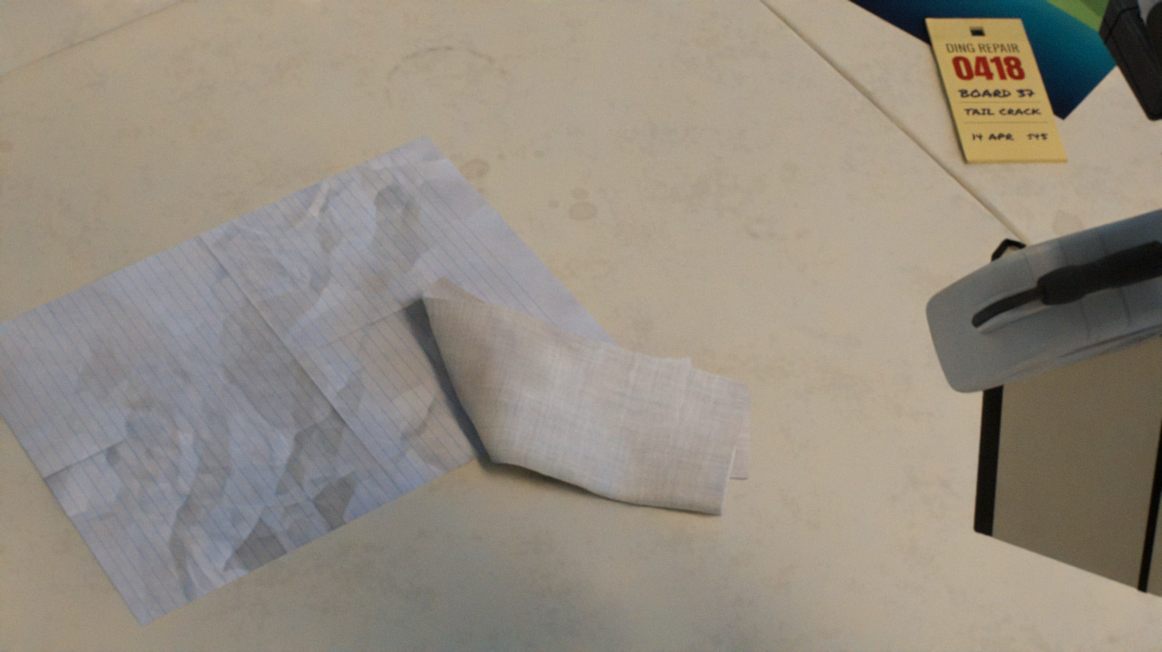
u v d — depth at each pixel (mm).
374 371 1179
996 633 1092
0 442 1133
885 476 1153
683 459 1141
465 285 1222
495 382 1152
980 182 1299
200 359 1177
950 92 1342
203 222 1242
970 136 1318
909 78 1354
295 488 1126
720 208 1272
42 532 1098
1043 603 1105
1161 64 703
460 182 1273
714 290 1231
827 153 1307
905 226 1271
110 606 1072
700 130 1313
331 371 1177
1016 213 1284
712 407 1164
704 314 1219
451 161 1284
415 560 1102
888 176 1297
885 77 1354
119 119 1292
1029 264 721
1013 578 1114
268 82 1319
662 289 1229
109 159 1271
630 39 1362
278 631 1069
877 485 1148
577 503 1130
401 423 1157
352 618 1077
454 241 1243
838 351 1207
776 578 1107
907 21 1389
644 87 1334
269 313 1201
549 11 1375
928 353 1210
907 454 1163
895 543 1125
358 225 1247
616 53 1353
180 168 1269
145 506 1112
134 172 1265
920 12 1395
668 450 1146
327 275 1221
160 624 1067
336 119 1302
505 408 1143
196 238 1234
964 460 1162
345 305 1208
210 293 1208
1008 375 748
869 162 1304
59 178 1259
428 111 1310
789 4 1393
